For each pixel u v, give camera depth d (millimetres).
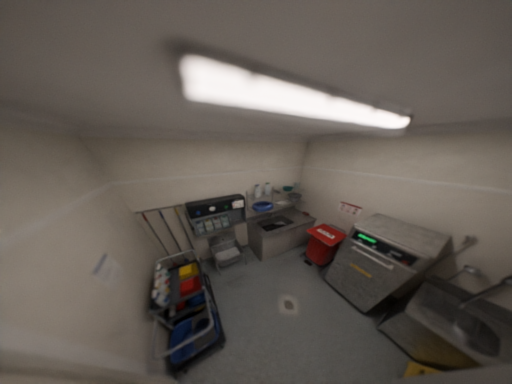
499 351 944
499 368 623
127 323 881
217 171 1719
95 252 825
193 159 1517
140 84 381
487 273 1107
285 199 2659
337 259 1673
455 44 242
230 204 1851
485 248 1080
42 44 236
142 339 966
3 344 384
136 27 204
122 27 204
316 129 1282
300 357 1312
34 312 480
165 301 1127
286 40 231
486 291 1099
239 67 286
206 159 1583
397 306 1481
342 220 2079
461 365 985
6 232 480
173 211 1701
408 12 185
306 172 2400
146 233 1666
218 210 1804
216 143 1550
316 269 2269
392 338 1369
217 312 1557
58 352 492
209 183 1746
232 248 2508
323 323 1566
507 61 291
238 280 2088
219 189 1858
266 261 2438
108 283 840
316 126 1112
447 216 1196
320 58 277
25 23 197
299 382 1171
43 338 466
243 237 2616
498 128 895
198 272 1438
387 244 1166
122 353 770
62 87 396
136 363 818
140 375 820
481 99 518
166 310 1339
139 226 1542
